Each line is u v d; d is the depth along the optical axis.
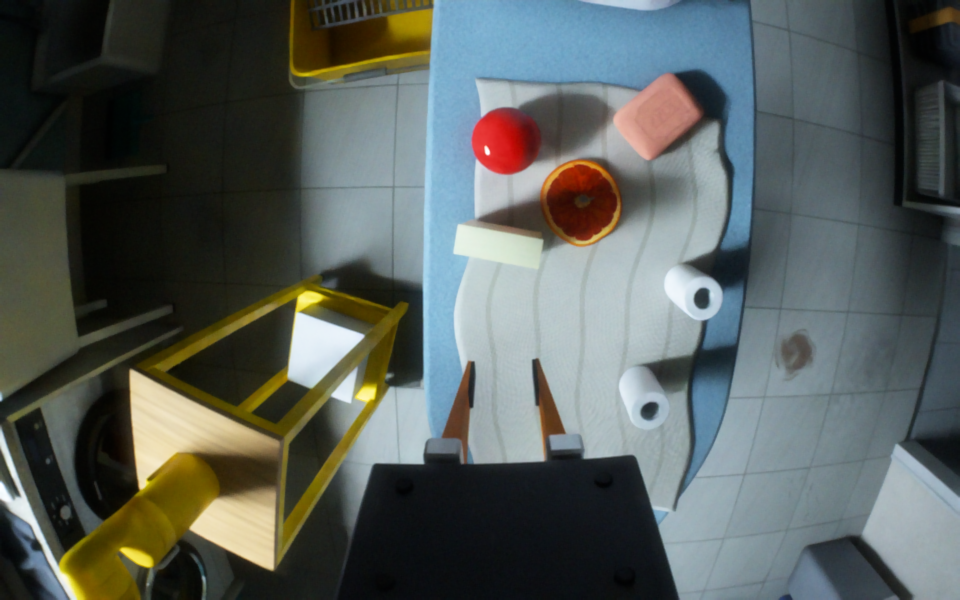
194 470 0.630
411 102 1.349
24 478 0.723
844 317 1.403
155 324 1.533
